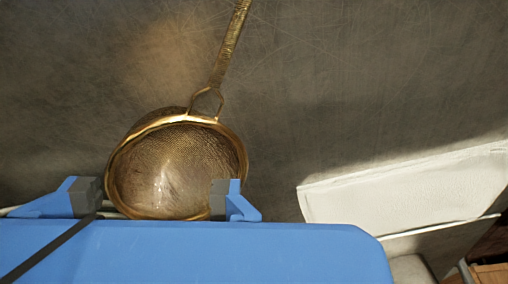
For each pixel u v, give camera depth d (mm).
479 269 1280
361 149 346
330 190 386
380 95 286
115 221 155
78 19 196
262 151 323
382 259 139
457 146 369
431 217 501
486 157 379
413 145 354
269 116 286
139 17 201
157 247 141
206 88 208
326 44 236
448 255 700
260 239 146
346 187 386
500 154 373
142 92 246
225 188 193
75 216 194
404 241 590
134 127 227
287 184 378
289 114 288
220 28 215
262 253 140
